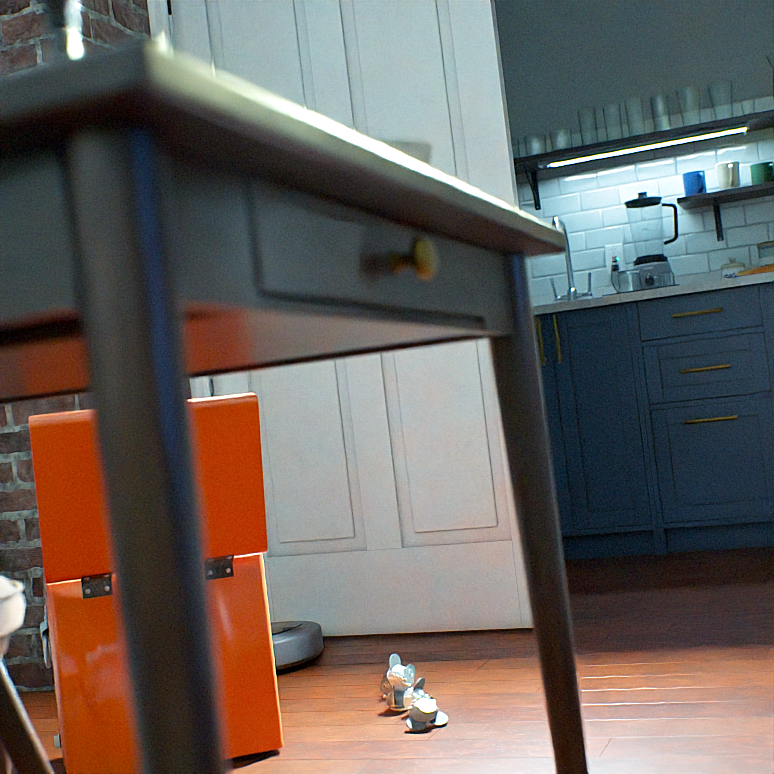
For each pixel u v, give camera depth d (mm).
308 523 3288
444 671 2694
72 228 601
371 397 3203
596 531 4224
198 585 596
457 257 1113
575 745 1276
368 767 2016
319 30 3239
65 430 1991
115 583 599
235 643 2148
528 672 2587
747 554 3939
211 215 687
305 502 3290
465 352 3105
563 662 1275
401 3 3153
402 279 967
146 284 593
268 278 742
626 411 4183
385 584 3198
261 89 3316
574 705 1277
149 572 585
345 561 3242
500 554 3075
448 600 3131
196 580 595
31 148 624
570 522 4258
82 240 596
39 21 2981
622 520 4194
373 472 3205
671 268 4672
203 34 3375
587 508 4236
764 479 4034
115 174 592
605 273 4762
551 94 4835
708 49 4619
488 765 1948
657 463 4149
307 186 805
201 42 3378
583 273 4793
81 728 2061
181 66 572
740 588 3318
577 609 3285
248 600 2159
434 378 3139
